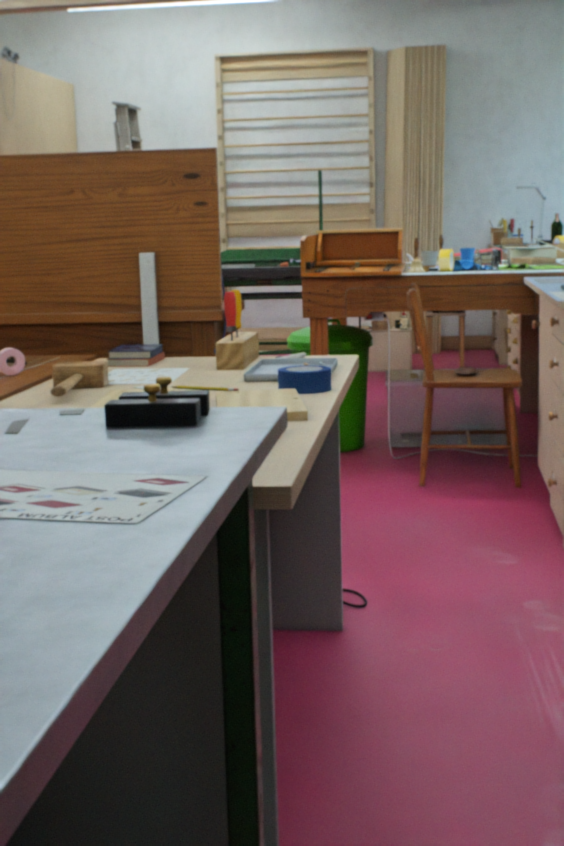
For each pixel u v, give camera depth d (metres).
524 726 2.654
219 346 3.005
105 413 1.527
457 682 2.912
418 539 4.197
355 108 9.670
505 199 9.650
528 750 2.535
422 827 2.230
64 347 3.526
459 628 3.289
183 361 3.226
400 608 3.469
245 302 10.067
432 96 9.375
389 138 9.606
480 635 3.230
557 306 3.880
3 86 8.280
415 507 4.654
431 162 9.458
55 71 9.920
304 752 2.555
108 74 9.870
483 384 4.874
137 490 1.159
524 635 3.221
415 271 5.464
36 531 1.021
